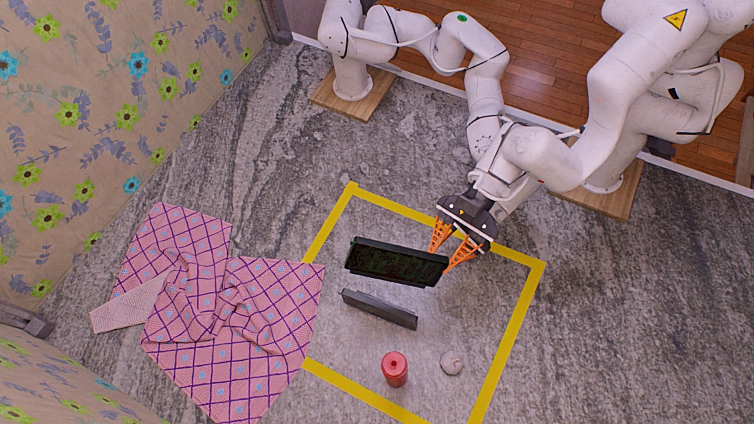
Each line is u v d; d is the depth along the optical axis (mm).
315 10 2000
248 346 1054
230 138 1347
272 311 1090
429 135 1315
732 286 1065
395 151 1295
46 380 793
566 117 2404
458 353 999
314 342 1053
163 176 1295
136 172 1241
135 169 1233
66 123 1003
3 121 885
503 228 1165
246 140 1341
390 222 1189
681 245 1119
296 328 1068
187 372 1033
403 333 1052
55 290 1147
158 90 1197
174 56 1200
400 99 1385
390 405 981
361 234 1177
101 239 1209
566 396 972
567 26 2723
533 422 952
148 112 1196
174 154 1330
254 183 1268
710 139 2294
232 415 986
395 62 2655
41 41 890
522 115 1336
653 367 990
